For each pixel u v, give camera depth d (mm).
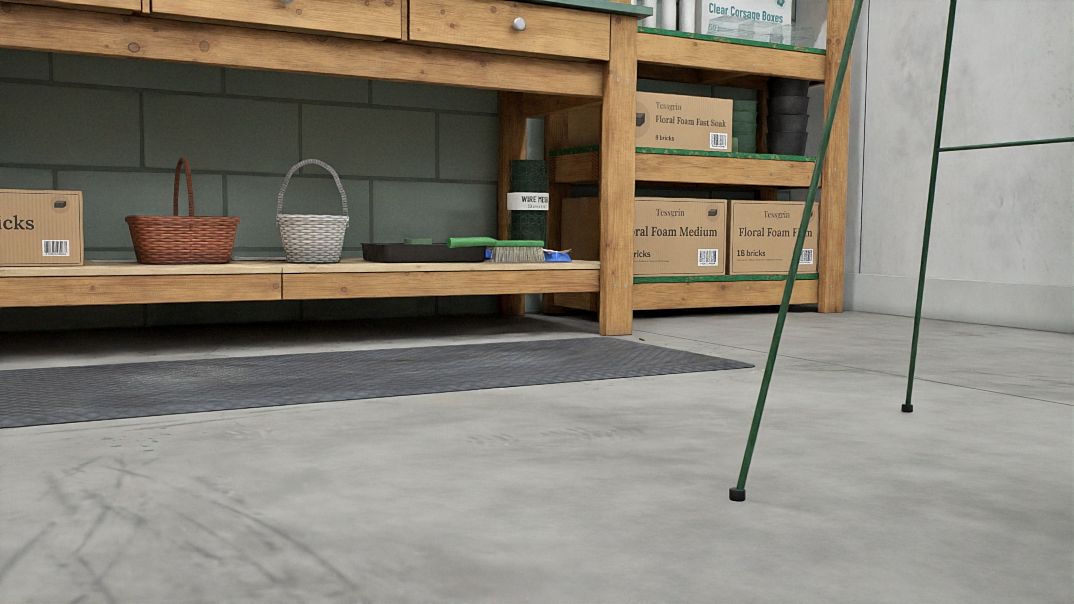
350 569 851
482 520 997
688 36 3202
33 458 1244
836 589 816
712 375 2000
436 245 2646
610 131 2666
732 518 1012
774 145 3568
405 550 902
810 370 2085
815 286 3541
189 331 2727
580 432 1430
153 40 2144
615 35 2653
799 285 3505
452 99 3216
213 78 2858
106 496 1073
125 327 2793
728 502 1071
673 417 1550
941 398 1753
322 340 2543
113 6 2064
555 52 2565
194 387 1736
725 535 956
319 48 2316
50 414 1481
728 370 2073
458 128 3232
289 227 2506
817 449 1335
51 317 2700
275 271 2301
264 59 2258
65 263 2213
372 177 3106
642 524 988
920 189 3367
